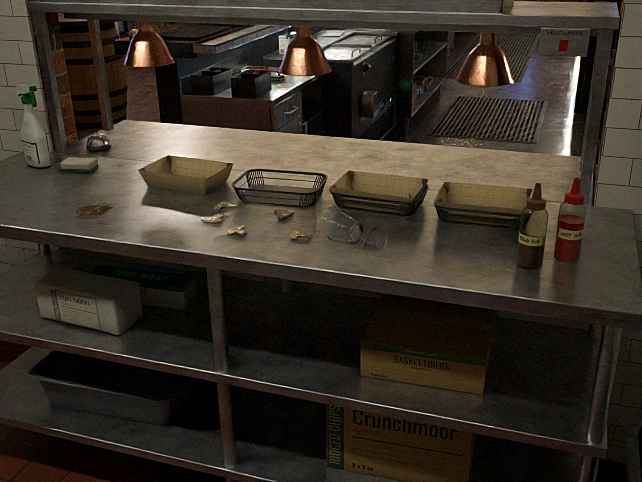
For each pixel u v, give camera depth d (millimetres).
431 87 6926
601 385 1595
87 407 2307
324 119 4869
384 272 1645
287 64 2223
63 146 2531
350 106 4773
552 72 8353
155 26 12369
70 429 2246
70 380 2467
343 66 4680
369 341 1865
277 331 2126
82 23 5938
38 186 2209
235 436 2054
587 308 1491
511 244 1774
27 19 2360
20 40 2401
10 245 2788
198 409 2328
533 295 1537
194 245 1796
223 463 2096
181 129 2779
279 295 2328
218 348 1913
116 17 2381
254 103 3967
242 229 1883
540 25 1863
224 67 4539
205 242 1811
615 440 2272
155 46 2382
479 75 2041
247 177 2166
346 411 1975
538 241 1618
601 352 1571
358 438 2002
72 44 6039
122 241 1825
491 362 1964
